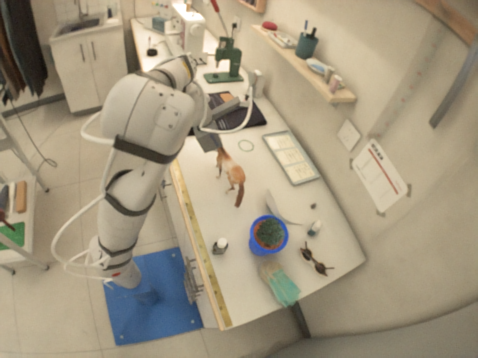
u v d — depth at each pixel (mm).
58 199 1594
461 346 146
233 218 782
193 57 1276
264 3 921
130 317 1197
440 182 397
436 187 412
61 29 1499
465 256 304
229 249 721
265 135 1007
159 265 1395
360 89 617
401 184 538
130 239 433
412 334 399
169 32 1428
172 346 1133
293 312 1273
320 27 684
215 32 1578
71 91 1823
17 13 1058
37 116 2098
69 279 1285
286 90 1015
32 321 1082
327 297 963
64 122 2055
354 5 500
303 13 734
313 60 715
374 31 478
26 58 1320
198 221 768
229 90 1191
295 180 885
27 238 1176
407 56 405
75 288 1259
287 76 976
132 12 1780
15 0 979
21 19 1142
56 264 1326
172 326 1191
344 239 757
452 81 291
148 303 1178
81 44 1517
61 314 1150
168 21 1497
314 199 847
